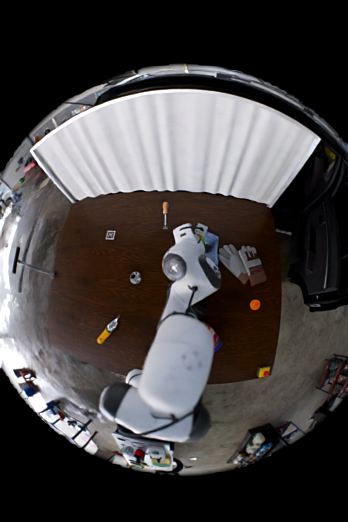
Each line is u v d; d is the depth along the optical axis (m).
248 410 1.293
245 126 0.416
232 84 0.232
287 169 0.611
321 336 1.514
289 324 1.597
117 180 0.890
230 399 1.372
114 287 0.867
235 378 0.741
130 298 0.855
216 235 0.943
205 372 0.189
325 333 1.519
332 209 0.625
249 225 0.965
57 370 1.363
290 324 1.596
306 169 0.875
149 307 0.845
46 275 1.723
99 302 0.845
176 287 0.459
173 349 0.201
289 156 0.501
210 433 1.183
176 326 0.243
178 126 0.486
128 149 0.626
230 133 0.489
